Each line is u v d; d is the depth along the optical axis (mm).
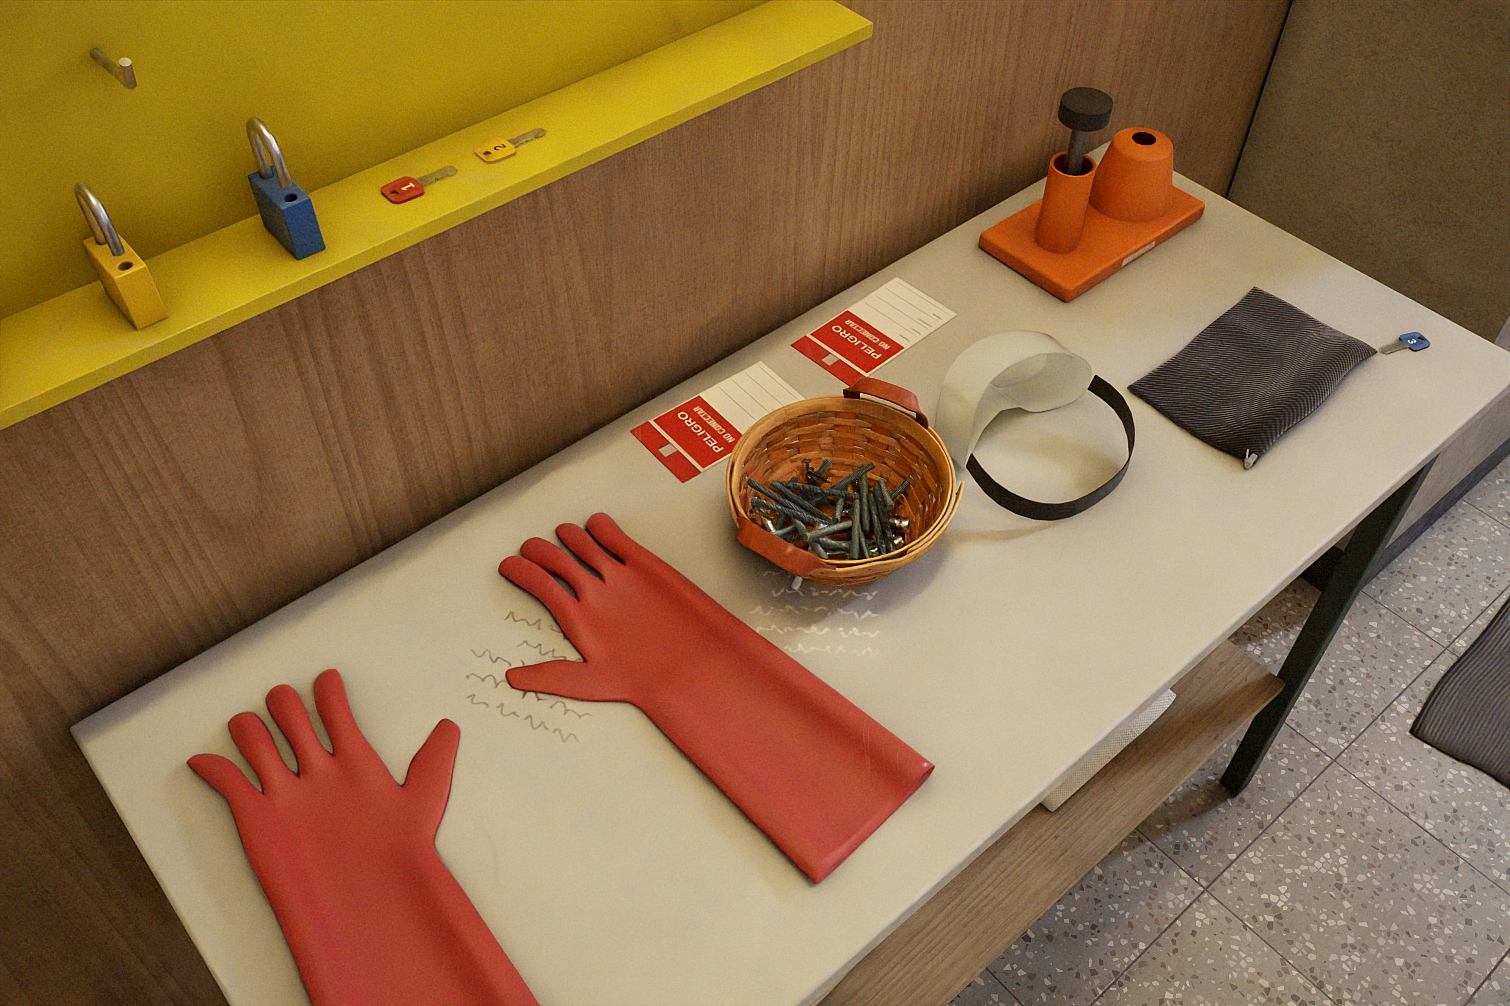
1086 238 1319
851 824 902
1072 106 1192
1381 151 1617
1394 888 1726
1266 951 1667
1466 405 1189
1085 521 1092
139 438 875
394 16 803
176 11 715
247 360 896
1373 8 1538
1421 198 1607
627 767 933
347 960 831
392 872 875
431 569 1053
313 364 936
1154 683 985
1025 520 1093
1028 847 1470
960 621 1022
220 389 895
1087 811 1500
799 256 1248
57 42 685
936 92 1241
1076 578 1052
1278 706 1653
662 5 939
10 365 724
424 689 976
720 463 1134
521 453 1145
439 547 1068
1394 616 2024
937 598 1037
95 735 949
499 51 869
